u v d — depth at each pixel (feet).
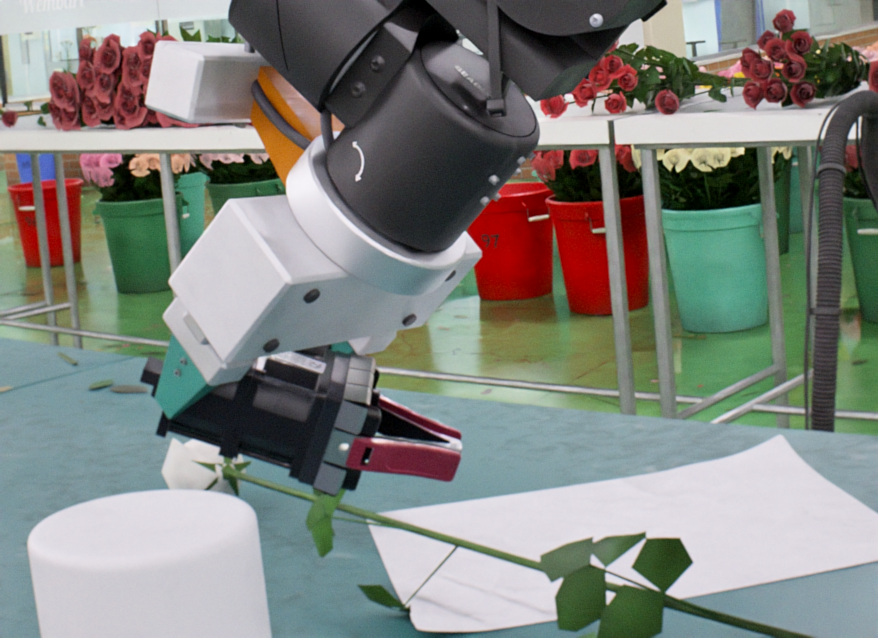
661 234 9.958
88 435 3.974
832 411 6.244
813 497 3.009
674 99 9.967
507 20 1.708
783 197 20.242
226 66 1.847
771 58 9.587
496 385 12.202
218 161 23.236
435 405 4.053
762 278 16.159
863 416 10.193
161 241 21.588
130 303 20.772
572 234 17.598
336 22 1.734
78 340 17.317
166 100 1.839
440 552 2.901
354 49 1.734
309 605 2.672
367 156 1.740
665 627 2.441
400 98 1.721
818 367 6.252
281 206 1.777
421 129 1.704
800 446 3.372
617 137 9.941
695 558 2.742
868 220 15.571
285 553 2.962
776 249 11.814
